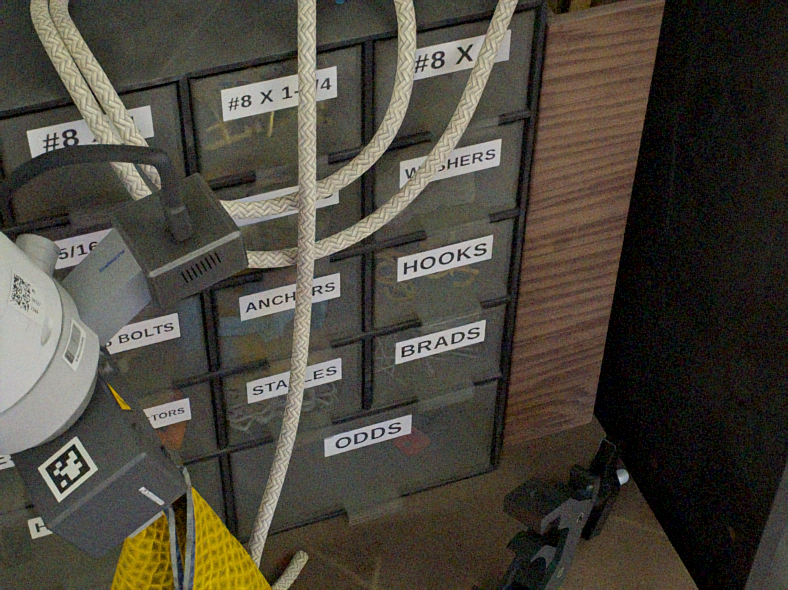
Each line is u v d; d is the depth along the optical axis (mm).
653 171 1012
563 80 854
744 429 976
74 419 604
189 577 718
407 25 754
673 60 945
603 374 1189
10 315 544
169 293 593
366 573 1015
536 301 987
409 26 754
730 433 997
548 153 892
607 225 959
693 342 1017
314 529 1040
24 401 566
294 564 1008
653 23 848
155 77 730
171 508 710
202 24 762
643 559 1027
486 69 772
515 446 1095
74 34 723
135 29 758
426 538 1036
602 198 938
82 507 589
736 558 1035
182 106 750
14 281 547
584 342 1038
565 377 1060
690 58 923
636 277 1081
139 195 738
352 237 817
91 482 589
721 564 1061
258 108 766
